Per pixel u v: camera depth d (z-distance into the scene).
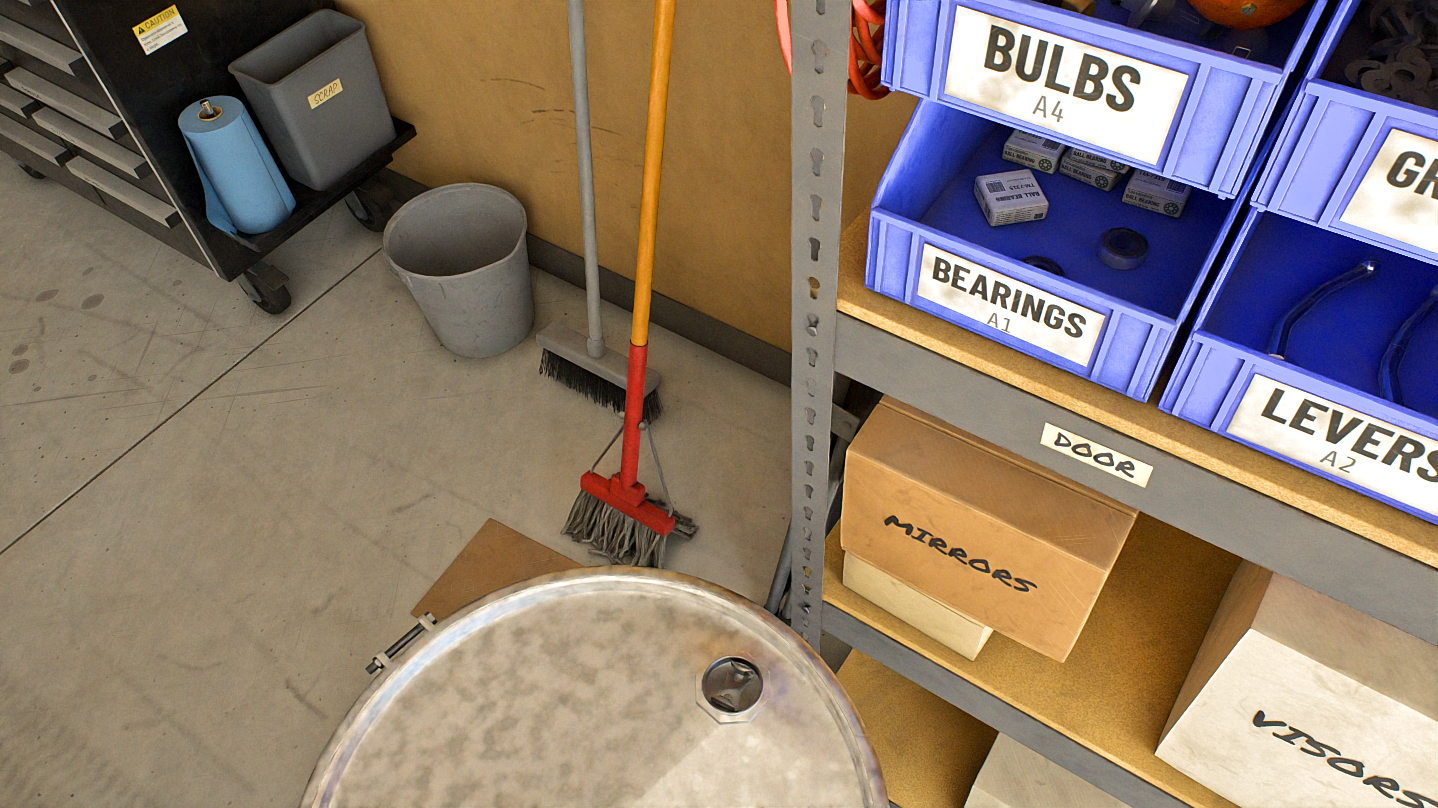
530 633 0.917
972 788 1.256
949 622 1.009
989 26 0.543
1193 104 0.507
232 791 1.566
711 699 0.872
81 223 2.452
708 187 1.745
